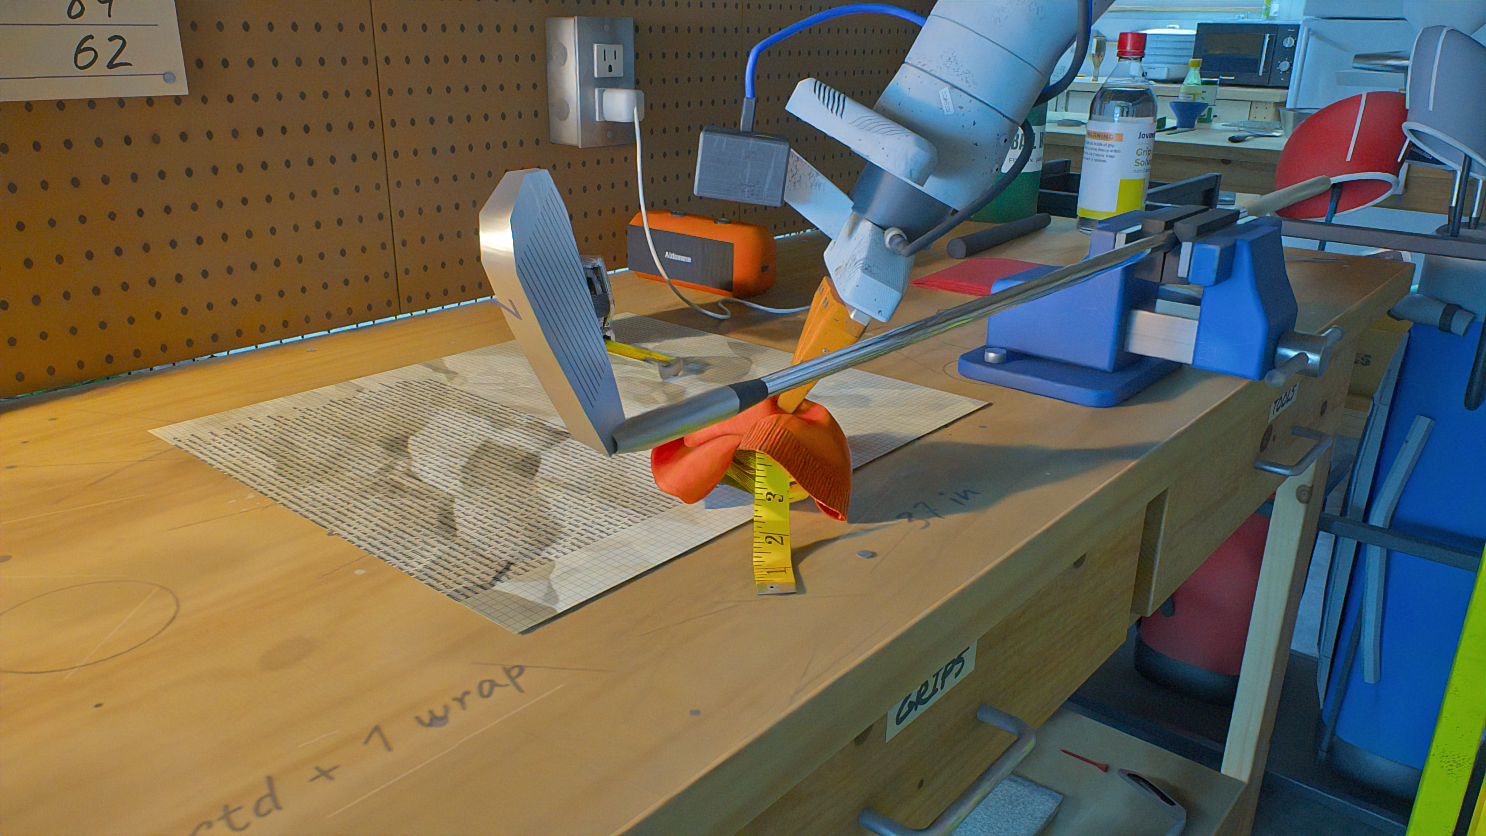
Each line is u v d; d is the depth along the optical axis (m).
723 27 1.211
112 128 0.768
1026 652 0.677
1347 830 1.699
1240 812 1.496
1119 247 0.710
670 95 1.173
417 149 0.956
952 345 0.940
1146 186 1.416
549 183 0.363
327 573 0.540
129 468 0.658
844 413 0.768
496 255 0.337
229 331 0.866
